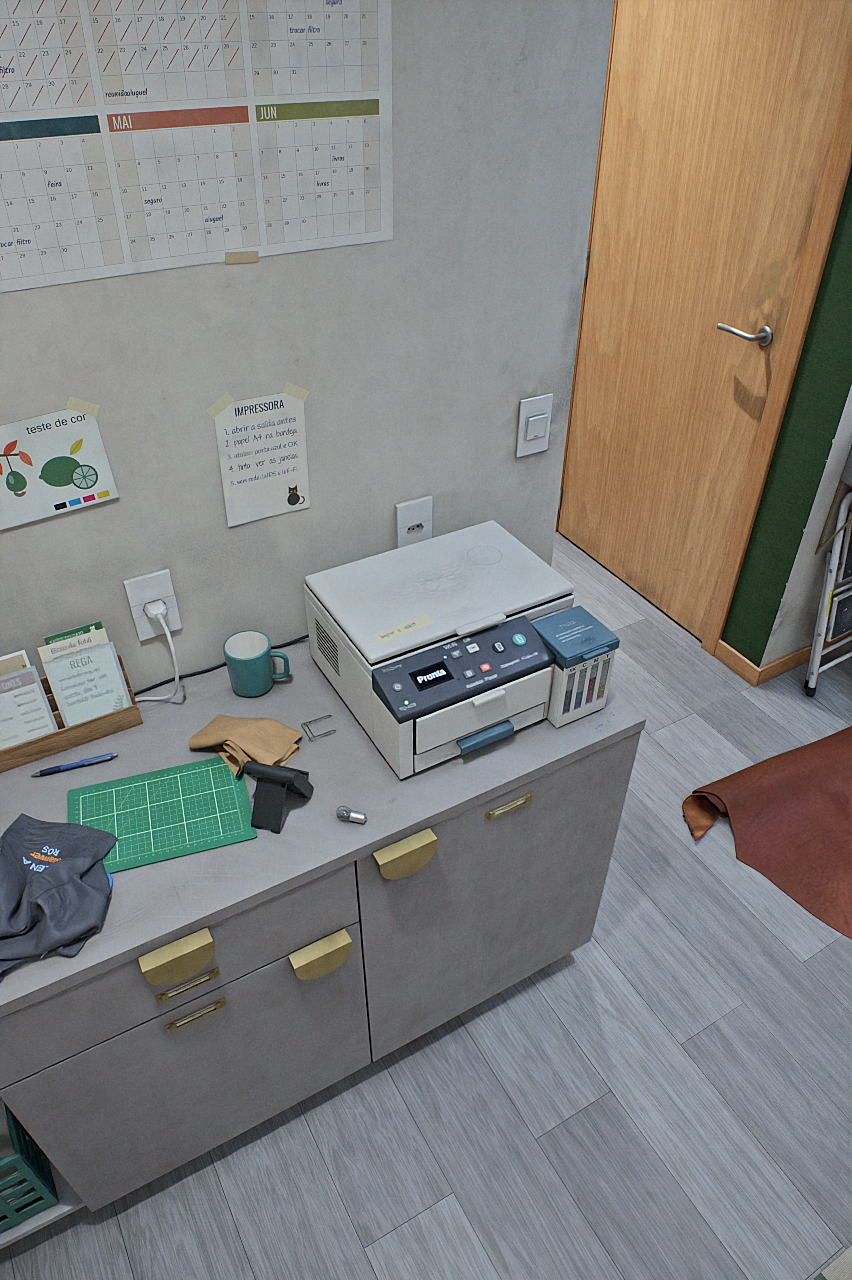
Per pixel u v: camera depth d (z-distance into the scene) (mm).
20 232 1007
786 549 2390
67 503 1224
